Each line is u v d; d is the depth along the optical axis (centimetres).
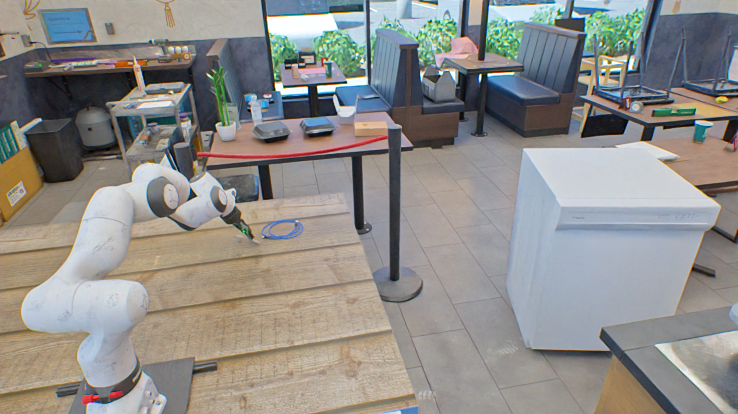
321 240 191.2
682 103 346.0
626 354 115.9
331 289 162.2
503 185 402.8
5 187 370.8
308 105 558.6
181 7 486.8
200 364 130.4
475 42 562.4
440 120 477.4
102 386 105.8
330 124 298.0
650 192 191.9
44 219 369.6
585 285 204.8
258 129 293.0
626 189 194.9
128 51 493.9
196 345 139.8
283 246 187.9
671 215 183.4
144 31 490.4
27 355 138.0
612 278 202.3
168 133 389.8
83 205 389.9
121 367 106.5
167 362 130.6
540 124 502.0
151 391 113.8
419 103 464.7
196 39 502.2
